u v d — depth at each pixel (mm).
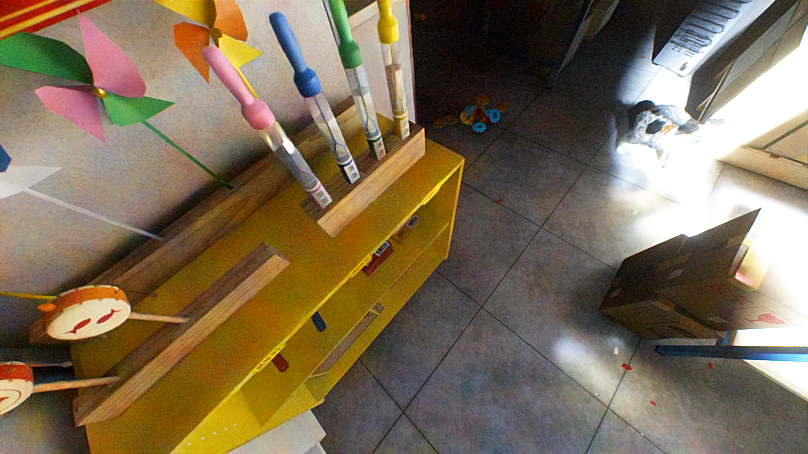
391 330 1120
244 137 548
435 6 2735
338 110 620
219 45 357
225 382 405
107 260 489
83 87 282
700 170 1316
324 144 619
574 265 1157
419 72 2128
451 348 1053
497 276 1178
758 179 1249
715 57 1620
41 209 385
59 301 272
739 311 638
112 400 371
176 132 454
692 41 1544
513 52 1797
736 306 635
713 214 1191
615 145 1471
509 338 1043
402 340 1093
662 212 1229
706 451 809
